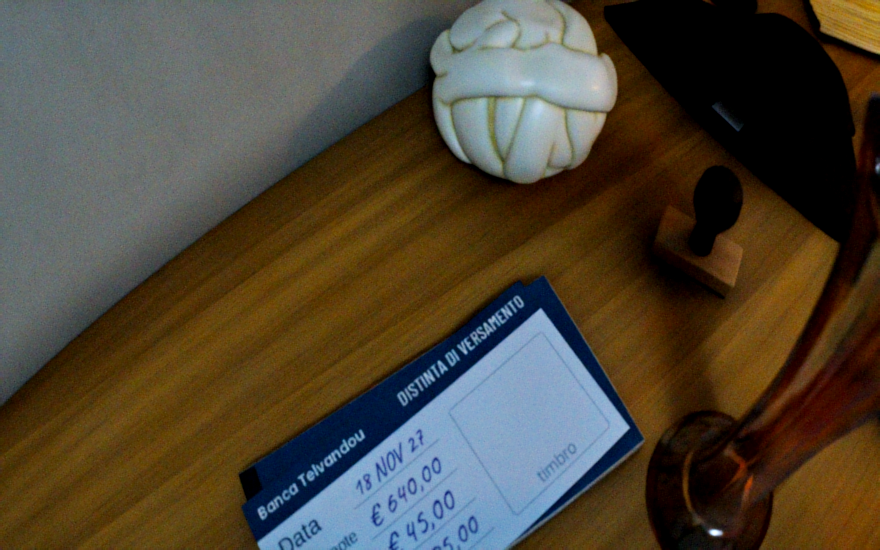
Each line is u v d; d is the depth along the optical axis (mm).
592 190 396
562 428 319
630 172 401
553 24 347
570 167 373
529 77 336
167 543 314
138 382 361
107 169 323
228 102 354
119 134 315
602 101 343
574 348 339
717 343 341
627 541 298
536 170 359
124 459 338
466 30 357
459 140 374
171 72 314
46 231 315
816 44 399
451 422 326
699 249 344
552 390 329
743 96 379
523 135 345
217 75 336
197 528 318
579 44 343
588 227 384
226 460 335
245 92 357
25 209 294
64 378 366
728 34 433
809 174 388
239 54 337
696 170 398
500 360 339
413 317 366
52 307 352
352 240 394
